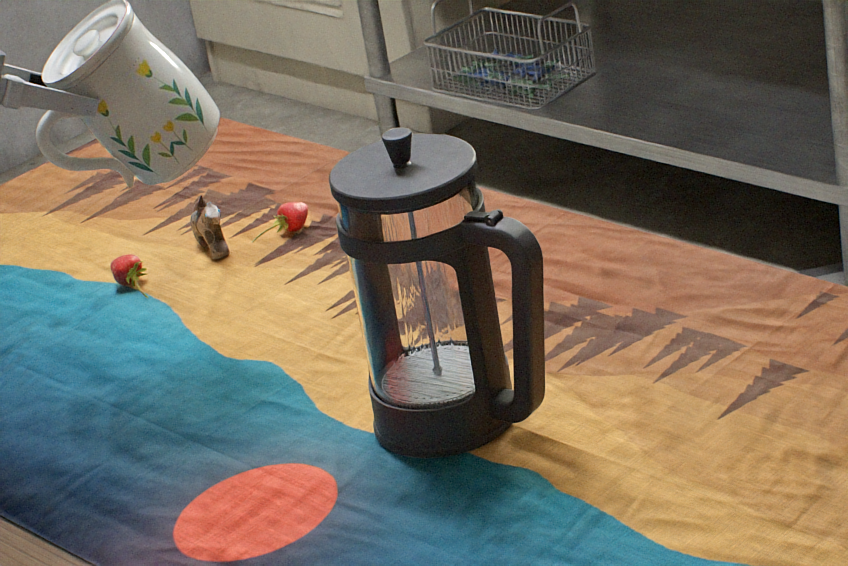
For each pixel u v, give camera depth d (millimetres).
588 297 1742
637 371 1624
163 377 1732
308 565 1460
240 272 1884
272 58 4387
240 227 1968
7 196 2118
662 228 3612
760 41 3707
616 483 1492
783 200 3637
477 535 1461
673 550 1410
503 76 3680
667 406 1573
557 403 1600
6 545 1545
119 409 1696
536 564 1420
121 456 1630
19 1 4236
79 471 1619
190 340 1783
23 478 1623
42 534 1548
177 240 1964
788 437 1510
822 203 3604
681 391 1588
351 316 1777
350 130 4204
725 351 1631
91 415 1694
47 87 1599
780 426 1525
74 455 1642
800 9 3812
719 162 3307
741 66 3620
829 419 1523
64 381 1752
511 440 1564
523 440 1561
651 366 1628
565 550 1429
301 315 1792
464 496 1507
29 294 1910
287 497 1541
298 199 2004
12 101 1574
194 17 4470
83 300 1882
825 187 3173
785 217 3579
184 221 1999
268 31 4306
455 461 1550
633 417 1566
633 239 1823
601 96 3597
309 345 1743
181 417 1669
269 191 2031
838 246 3457
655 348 1651
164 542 1513
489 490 1509
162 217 2015
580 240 1837
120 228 2007
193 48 4574
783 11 3816
